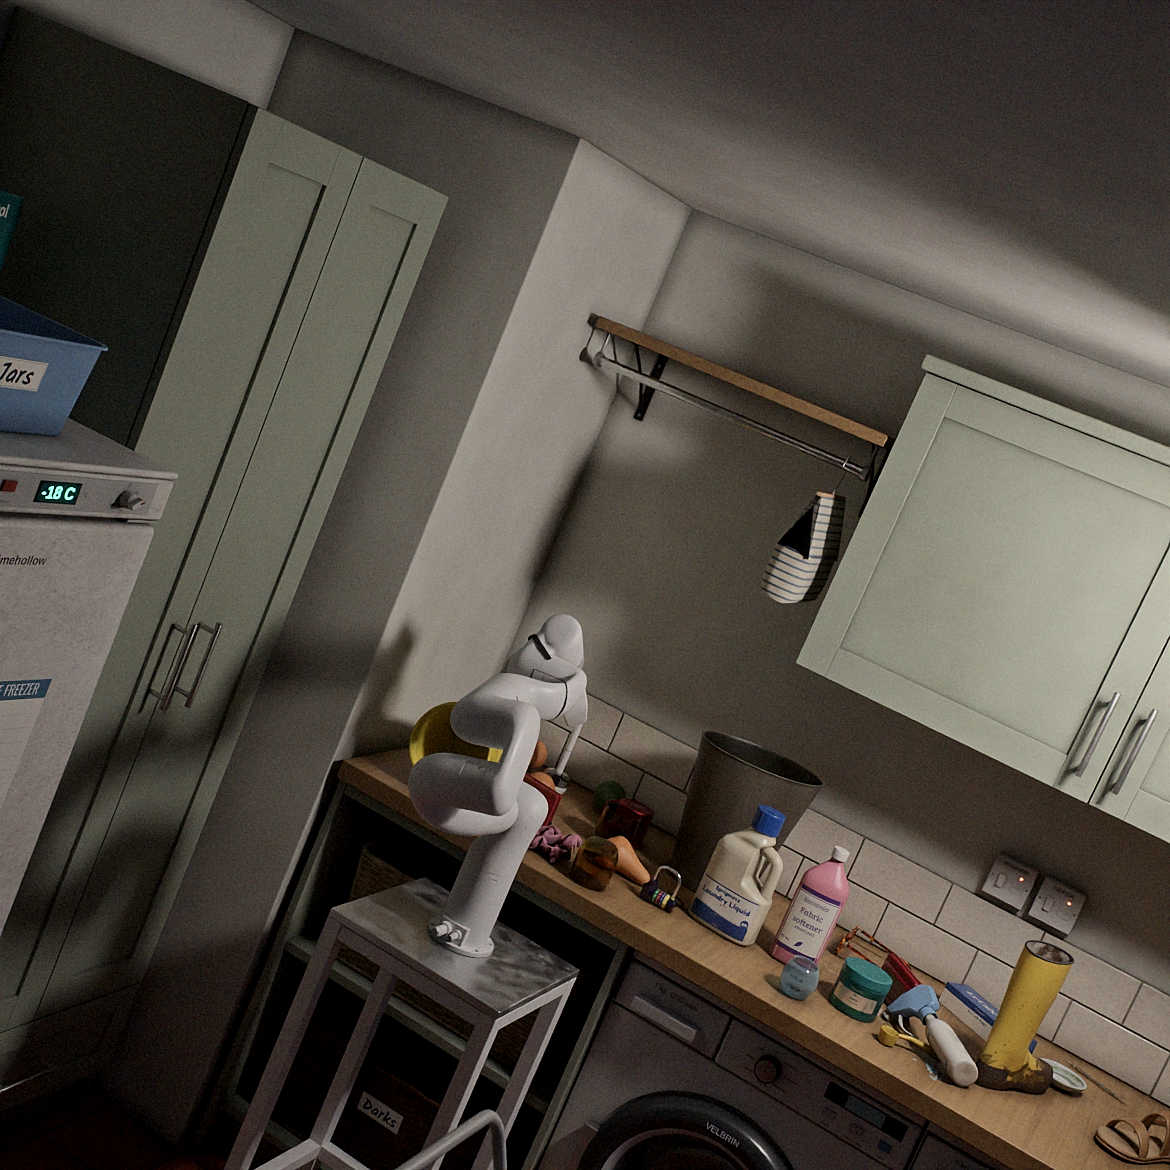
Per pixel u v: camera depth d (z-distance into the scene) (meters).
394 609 3.198
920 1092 2.796
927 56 1.248
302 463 3.040
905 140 1.647
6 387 2.251
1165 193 1.396
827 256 3.390
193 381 2.660
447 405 3.148
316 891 3.352
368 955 2.830
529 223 3.081
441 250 3.153
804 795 3.277
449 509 3.217
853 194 2.228
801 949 3.102
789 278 3.525
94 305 2.621
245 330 2.721
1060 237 1.866
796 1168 2.932
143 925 3.255
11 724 2.415
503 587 3.604
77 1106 3.382
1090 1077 3.191
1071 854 3.299
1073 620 3.005
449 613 3.421
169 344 2.568
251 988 3.374
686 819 3.327
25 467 2.212
